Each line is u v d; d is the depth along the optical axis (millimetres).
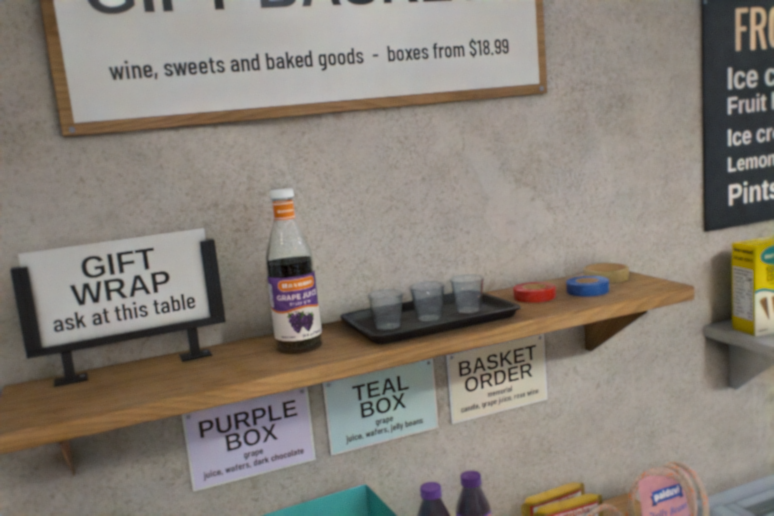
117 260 1225
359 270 1442
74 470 1286
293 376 1166
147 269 1245
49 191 1221
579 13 1546
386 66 1393
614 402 1722
